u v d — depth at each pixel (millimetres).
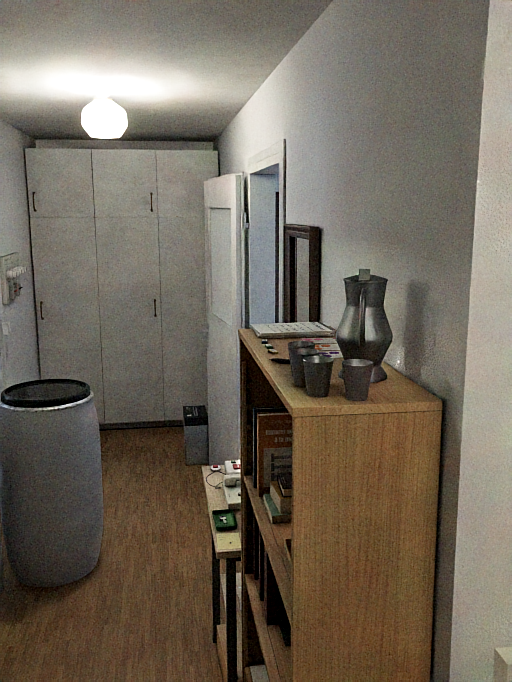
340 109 1855
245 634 2105
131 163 5218
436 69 1225
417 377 1356
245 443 1985
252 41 2356
